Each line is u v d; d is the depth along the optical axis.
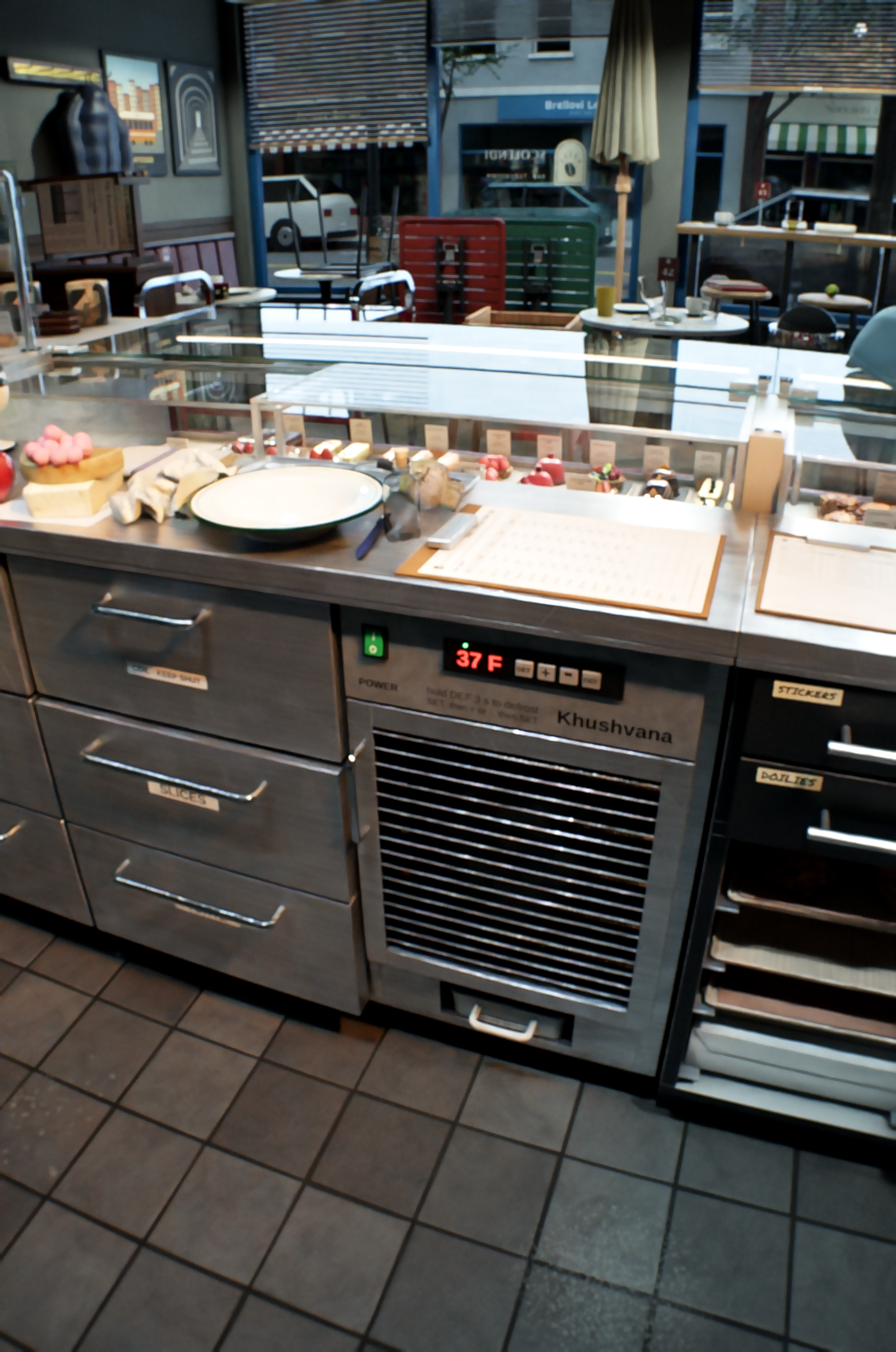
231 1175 1.130
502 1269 1.022
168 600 1.036
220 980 1.438
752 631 0.799
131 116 4.266
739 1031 1.089
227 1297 0.986
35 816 1.307
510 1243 1.052
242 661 1.037
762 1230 1.056
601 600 0.849
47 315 1.914
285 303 5.458
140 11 4.186
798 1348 0.931
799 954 1.028
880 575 0.904
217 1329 0.953
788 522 1.054
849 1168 1.127
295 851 1.134
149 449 1.299
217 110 4.911
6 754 1.265
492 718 0.963
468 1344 0.944
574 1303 0.984
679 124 4.299
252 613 1.001
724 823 0.925
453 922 1.198
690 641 0.823
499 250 4.528
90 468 1.075
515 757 1.045
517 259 4.586
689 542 0.980
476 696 0.958
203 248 4.984
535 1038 1.206
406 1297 0.991
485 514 1.058
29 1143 1.155
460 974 1.161
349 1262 1.028
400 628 0.952
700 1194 1.106
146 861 1.255
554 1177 1.134
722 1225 1.065
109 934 1.522
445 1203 1.100
